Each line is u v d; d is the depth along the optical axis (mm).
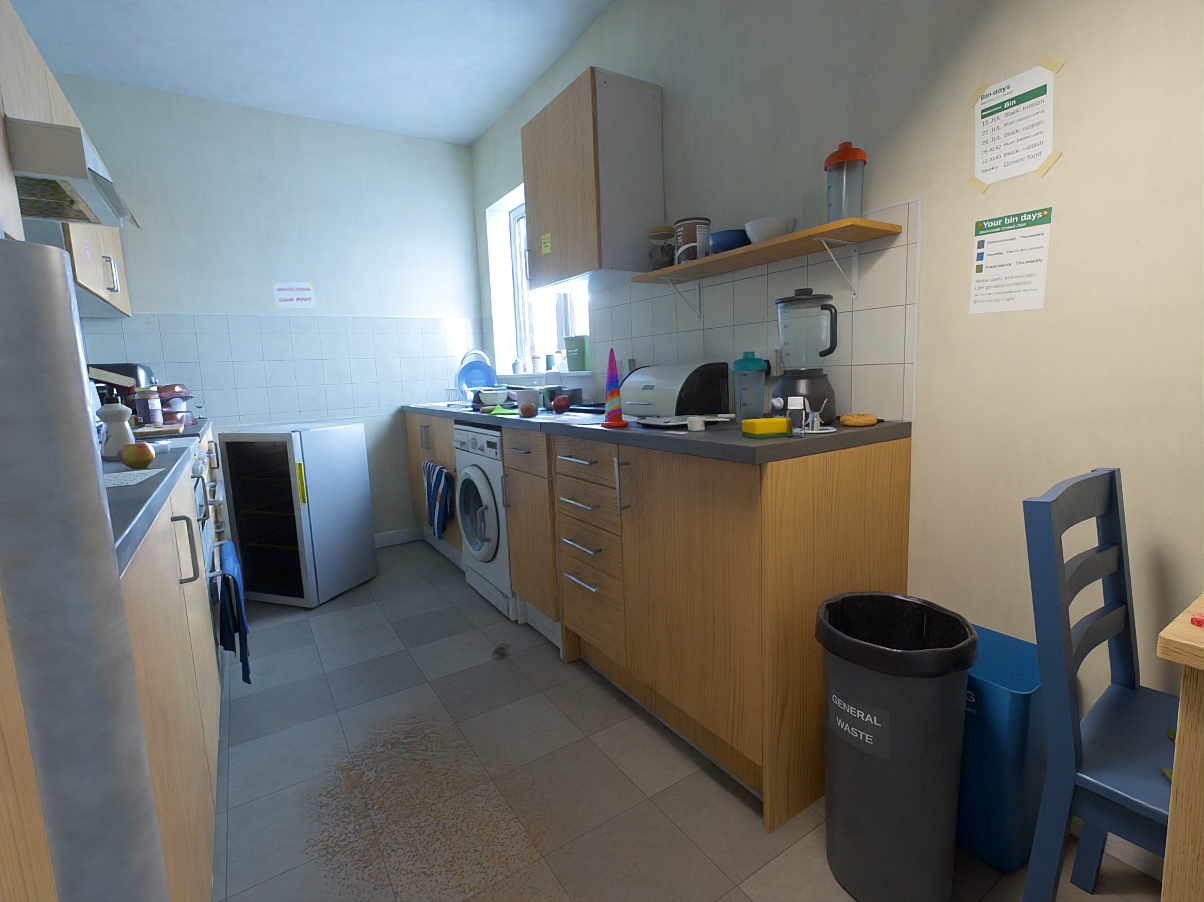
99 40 2465
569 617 2045
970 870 1192
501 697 1904
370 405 3577
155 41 2489
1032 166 1215
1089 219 1146
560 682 1981
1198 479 1054
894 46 1430
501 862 1259
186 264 3015
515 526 2330
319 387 3411
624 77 2069
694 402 1866
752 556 1260
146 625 755
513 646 2257
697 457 1379
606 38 2418
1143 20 1052
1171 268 1055
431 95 3068
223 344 3134
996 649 1353
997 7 1239
